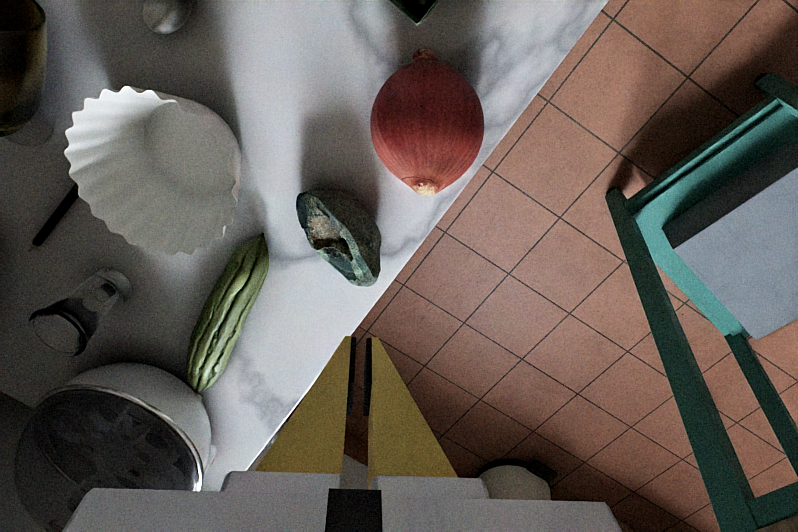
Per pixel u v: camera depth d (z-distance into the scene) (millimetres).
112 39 396
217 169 434
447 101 323
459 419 1770
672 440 1686
